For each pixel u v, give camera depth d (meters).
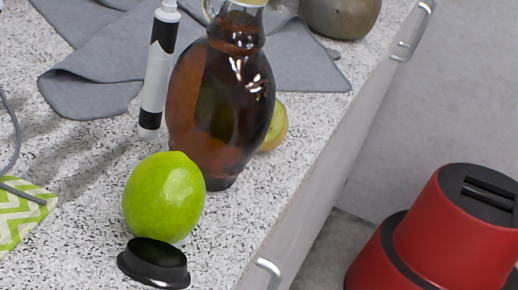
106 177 0.481
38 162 0.480
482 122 1.719
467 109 1.716
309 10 0.721
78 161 0.489
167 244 0.412
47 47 0.609
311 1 0.715
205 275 0.424
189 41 0.663
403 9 0.846
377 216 2.027
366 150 1.913
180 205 0.399
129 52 0.611
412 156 1.861
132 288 0.404
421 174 1.881
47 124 0.518
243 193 0.496
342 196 2.041
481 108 1.699
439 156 1.825
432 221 1.517
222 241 0.451
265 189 0.505
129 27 0.631
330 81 0.656
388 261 1.606
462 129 1.753
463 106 1.716
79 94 0.556
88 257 0.417
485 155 1.766
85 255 0.418
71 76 0.576
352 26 0.713
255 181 0.510
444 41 1.644
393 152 1.879
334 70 0.676
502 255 1.480
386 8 0.838
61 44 0.618
